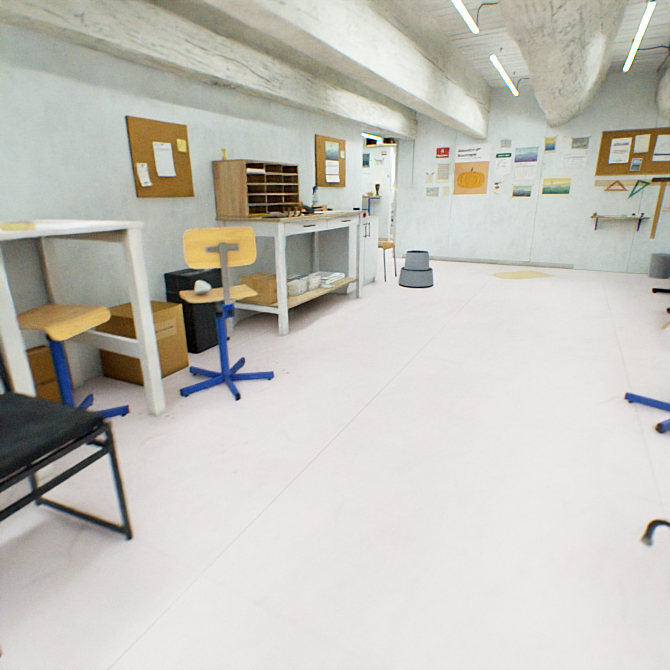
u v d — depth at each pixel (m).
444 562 1.315
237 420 2.148
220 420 2.150
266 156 3.848
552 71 3.153
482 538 1.404
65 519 1.505
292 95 3.733
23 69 2.125
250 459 1.833
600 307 4.137
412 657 1.048
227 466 1.787
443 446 1.912
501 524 1.462
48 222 1.972
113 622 1.141
